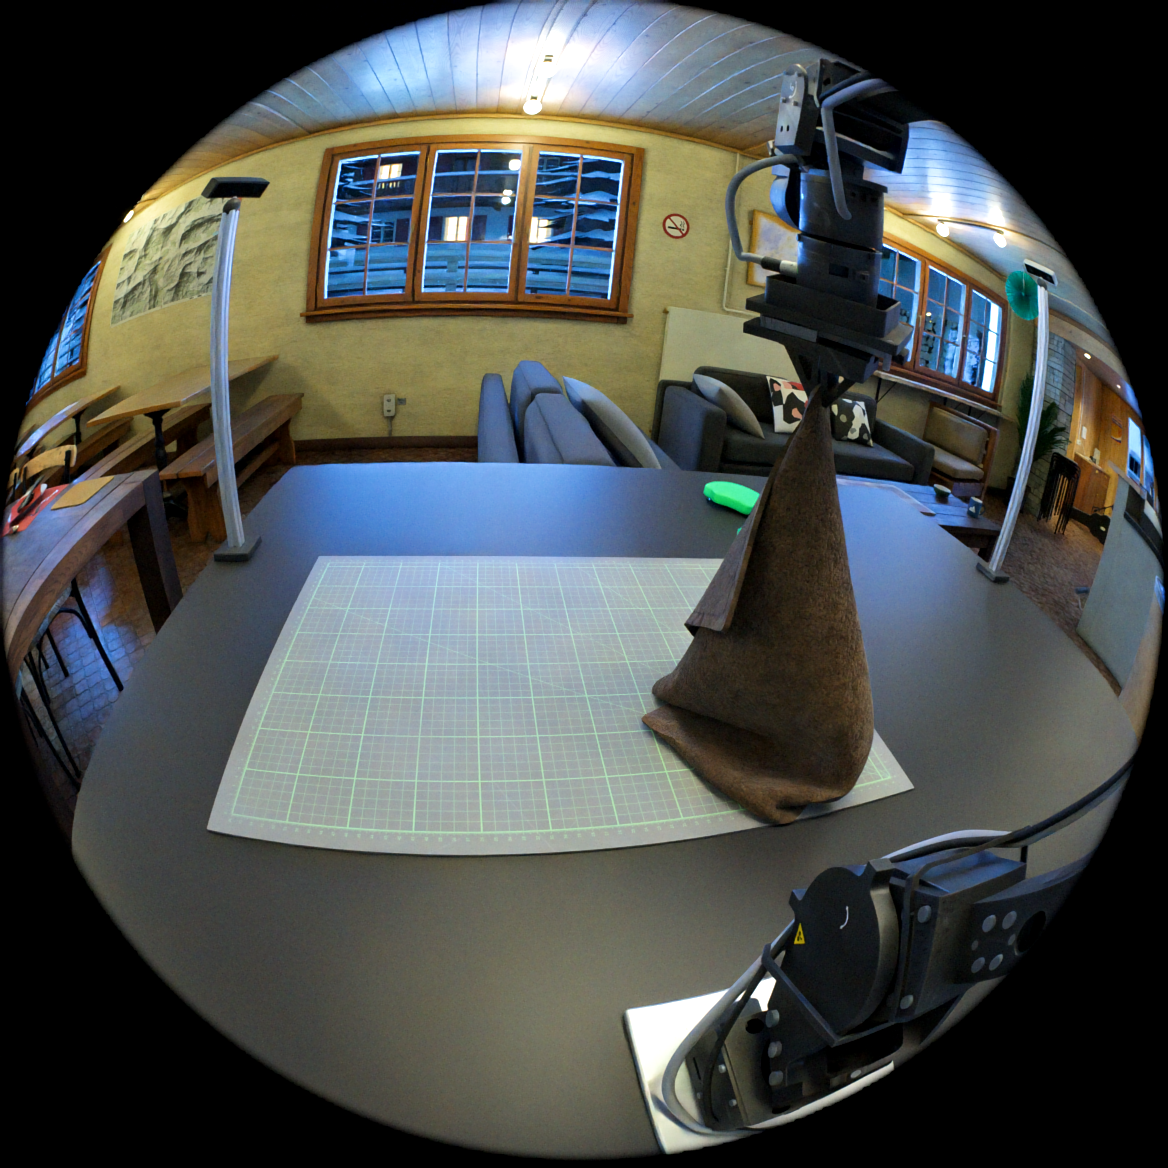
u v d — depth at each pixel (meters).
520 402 2.178
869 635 0.652
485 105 2.444
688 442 3.196
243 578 0.635
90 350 2.648
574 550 0.784
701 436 3.031
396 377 3.529
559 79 1.992
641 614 0.649
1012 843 0.137
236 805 0.342
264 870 0.302
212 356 0.547
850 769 0.382
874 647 0.628
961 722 0.502
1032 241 1.876
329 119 2.186
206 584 0.611
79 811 0.259
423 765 0.419
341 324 3.260
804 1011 0.140
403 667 0.523
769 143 0.263
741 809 0.405
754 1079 0.152
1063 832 0.325
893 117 0.163
